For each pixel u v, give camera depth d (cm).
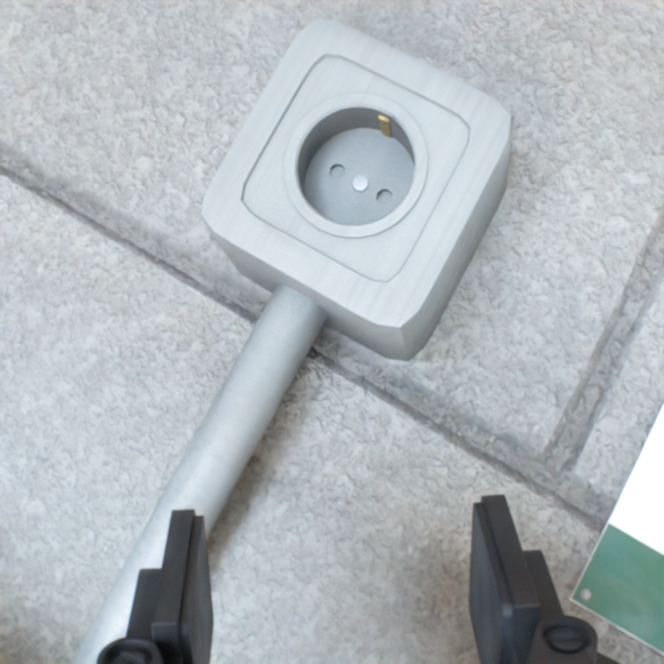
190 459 33.2
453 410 35.5
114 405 37.2
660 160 36.5
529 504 34.4
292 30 39.7
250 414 33.3
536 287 36.0
